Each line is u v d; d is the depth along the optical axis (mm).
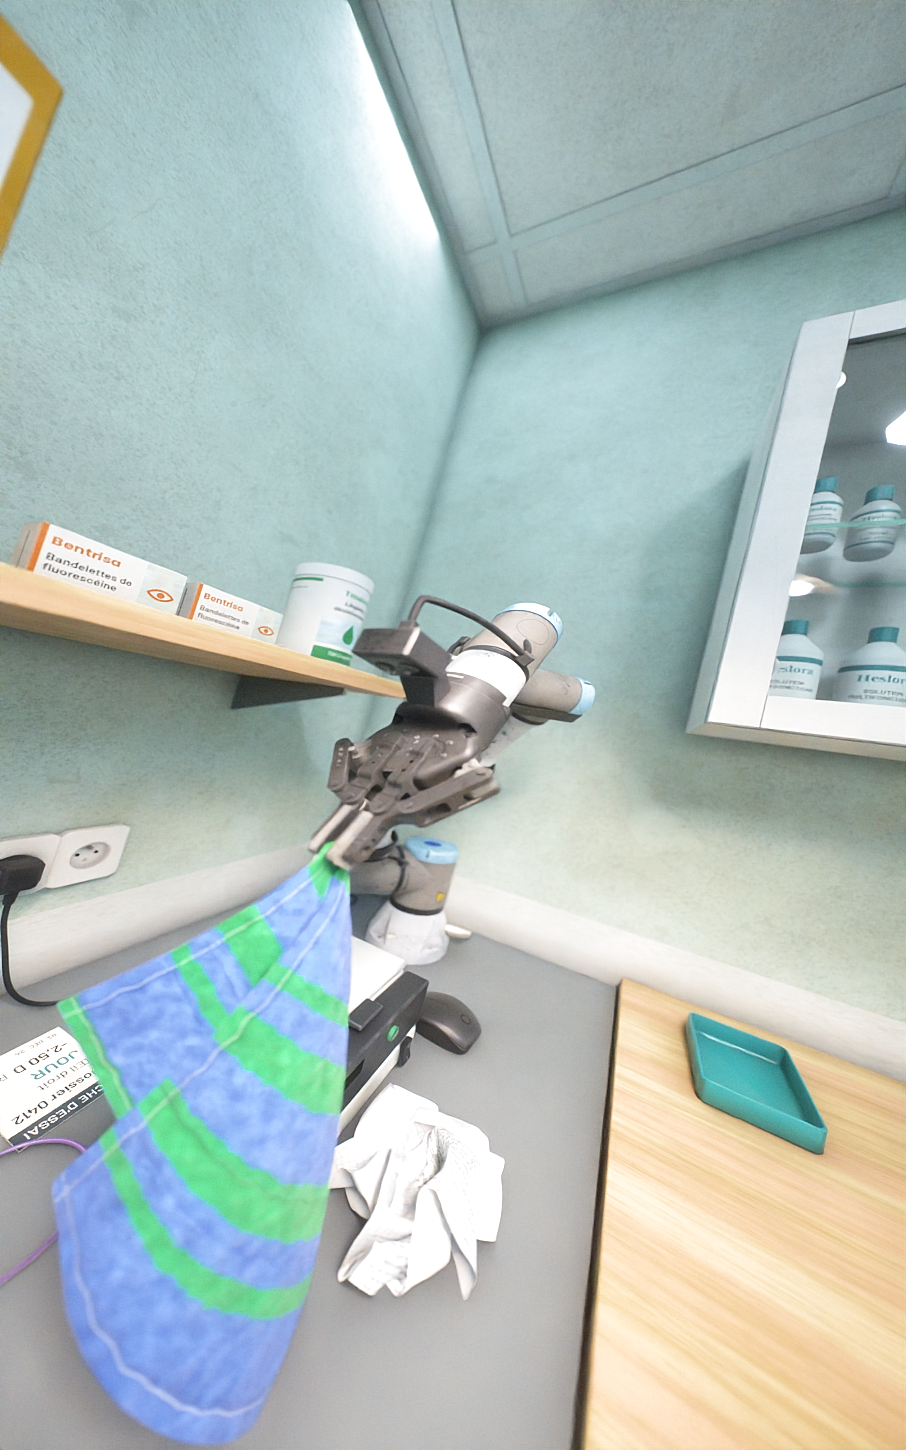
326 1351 235
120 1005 217
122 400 437
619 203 737
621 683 734
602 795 715
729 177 684
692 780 664
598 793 718
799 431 469
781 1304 275
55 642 432
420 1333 247
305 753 791
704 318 787
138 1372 172
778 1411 228
